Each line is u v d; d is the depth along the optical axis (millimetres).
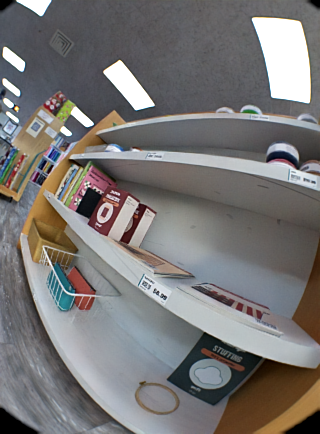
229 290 442
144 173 675
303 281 323
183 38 1158
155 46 1401
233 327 179
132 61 1777
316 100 961
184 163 416
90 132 1067
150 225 640
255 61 1066
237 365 250
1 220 955
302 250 364
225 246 512
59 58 1787
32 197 2946
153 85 2205
